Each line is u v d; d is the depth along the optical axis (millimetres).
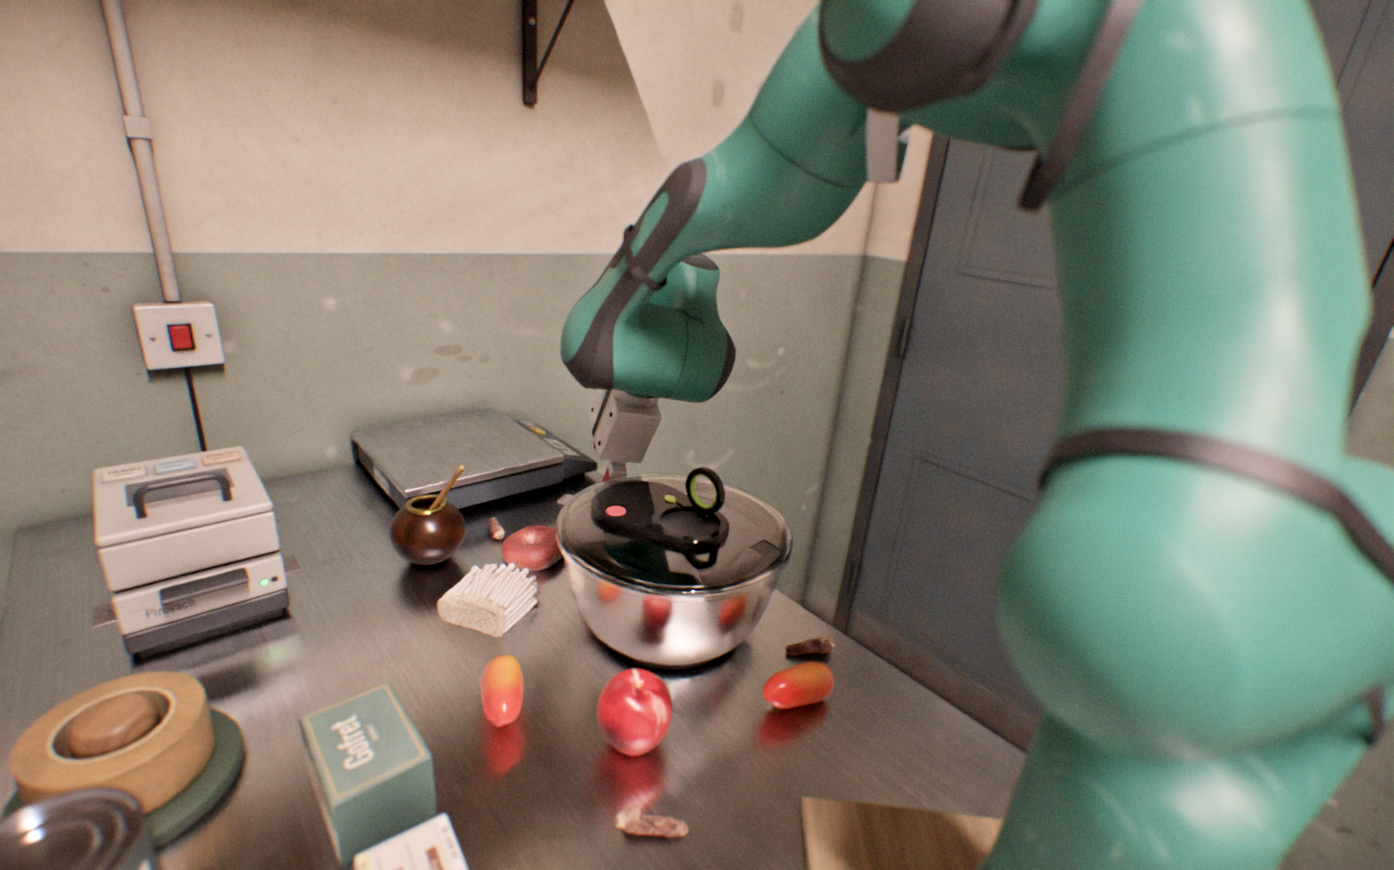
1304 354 242
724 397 1670
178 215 840
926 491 1844
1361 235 1117
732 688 674
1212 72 256
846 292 1876
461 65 1005
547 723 610
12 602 702
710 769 578
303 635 693
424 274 1071
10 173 732
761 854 508
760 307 1649
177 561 638
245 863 468
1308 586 220
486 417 1159
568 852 496
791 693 629
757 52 1378
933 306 1729
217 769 520
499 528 904
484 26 1008
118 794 386
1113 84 278
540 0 1051
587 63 1138
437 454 994
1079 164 294
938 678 1924
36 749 466
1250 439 237
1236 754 305
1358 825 1267
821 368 1917
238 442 971
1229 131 253
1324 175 251
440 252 1076
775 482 1952
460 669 666
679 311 662
